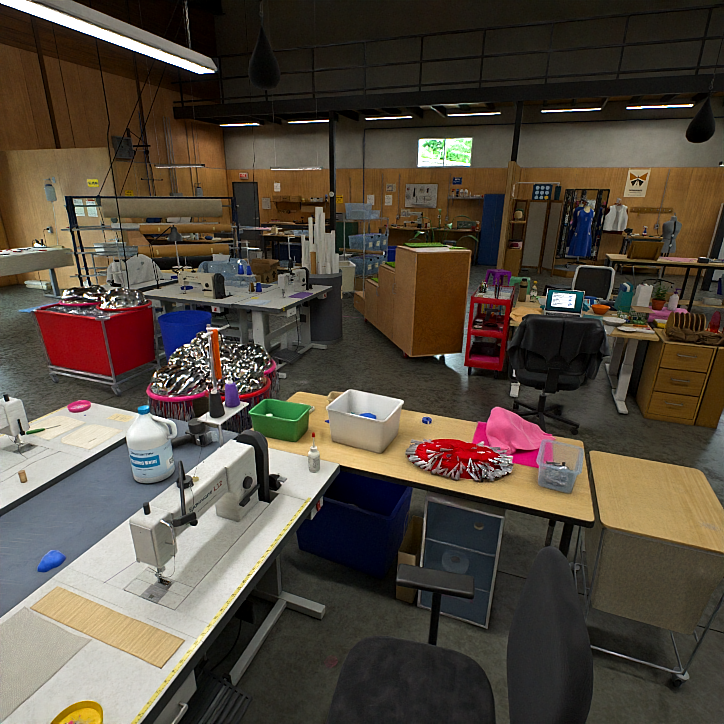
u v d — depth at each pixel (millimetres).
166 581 1283
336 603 2122
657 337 3674
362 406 2177
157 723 999
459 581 1400
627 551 1630
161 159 12079
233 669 1771
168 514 1206
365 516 2127
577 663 847
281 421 2018
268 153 13876
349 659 1381
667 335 3799
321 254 5378
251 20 12768
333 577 2266
